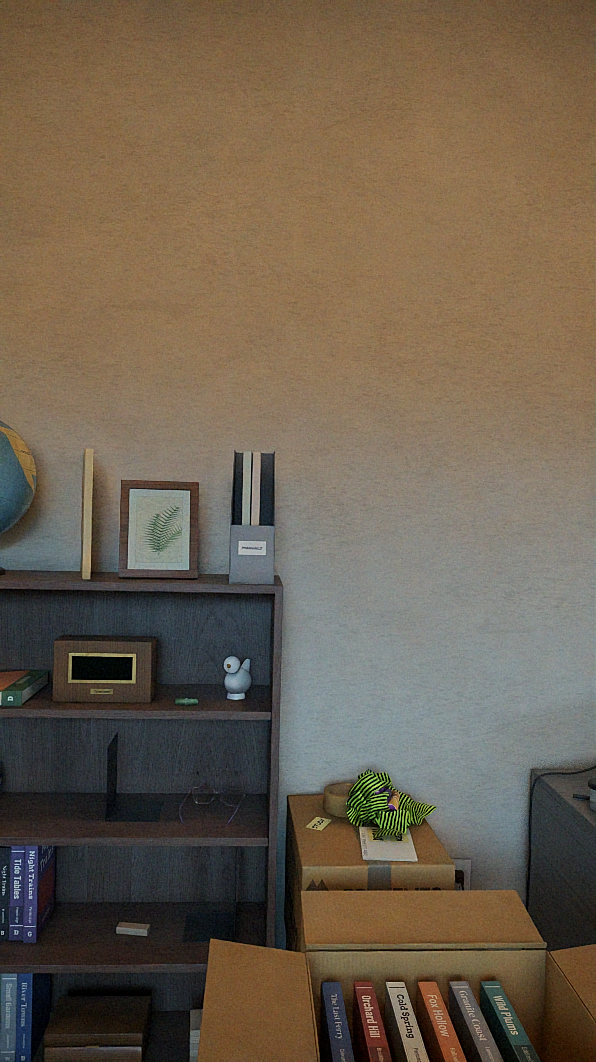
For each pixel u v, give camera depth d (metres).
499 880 2.063
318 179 2.016
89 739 1.958
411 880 1.601
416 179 2.029
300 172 2.013
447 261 2.036
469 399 2.044
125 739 1.963
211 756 1.975
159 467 2.002
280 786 2.029
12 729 1.948
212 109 1.999
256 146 2.006
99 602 1.955
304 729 2.030
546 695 2.064
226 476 2.012
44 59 1.975
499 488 2.051
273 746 1.700
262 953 1.259
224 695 1.850
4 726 1.946
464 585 2.049
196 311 2.003
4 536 1.983
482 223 2.040
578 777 1.965
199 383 2.005
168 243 1.997
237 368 2.010
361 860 1.617
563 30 2.046
